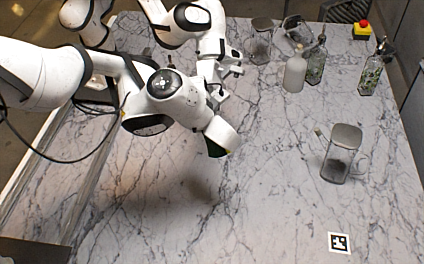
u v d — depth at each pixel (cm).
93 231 108.1
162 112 75.9
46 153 129.4
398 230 106.4
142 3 108.1
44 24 324.4
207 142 101.2
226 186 118.2
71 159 127.3
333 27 182.6
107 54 76.6
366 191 115.9
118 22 190.1
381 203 112.7
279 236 105.9
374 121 137.1
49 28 319.6
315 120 138.1
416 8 250.6
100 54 74.8
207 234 106.7
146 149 129.8
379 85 151.3
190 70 160.9
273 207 112.5
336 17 266.3
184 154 127.9
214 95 91.7
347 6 265.7
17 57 57.1
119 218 110.9
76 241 106.0
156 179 120.7
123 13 196.5
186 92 74.0
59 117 137.8
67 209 113.5
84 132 136.1
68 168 124.6
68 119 141.1
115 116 137.6
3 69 55.1
